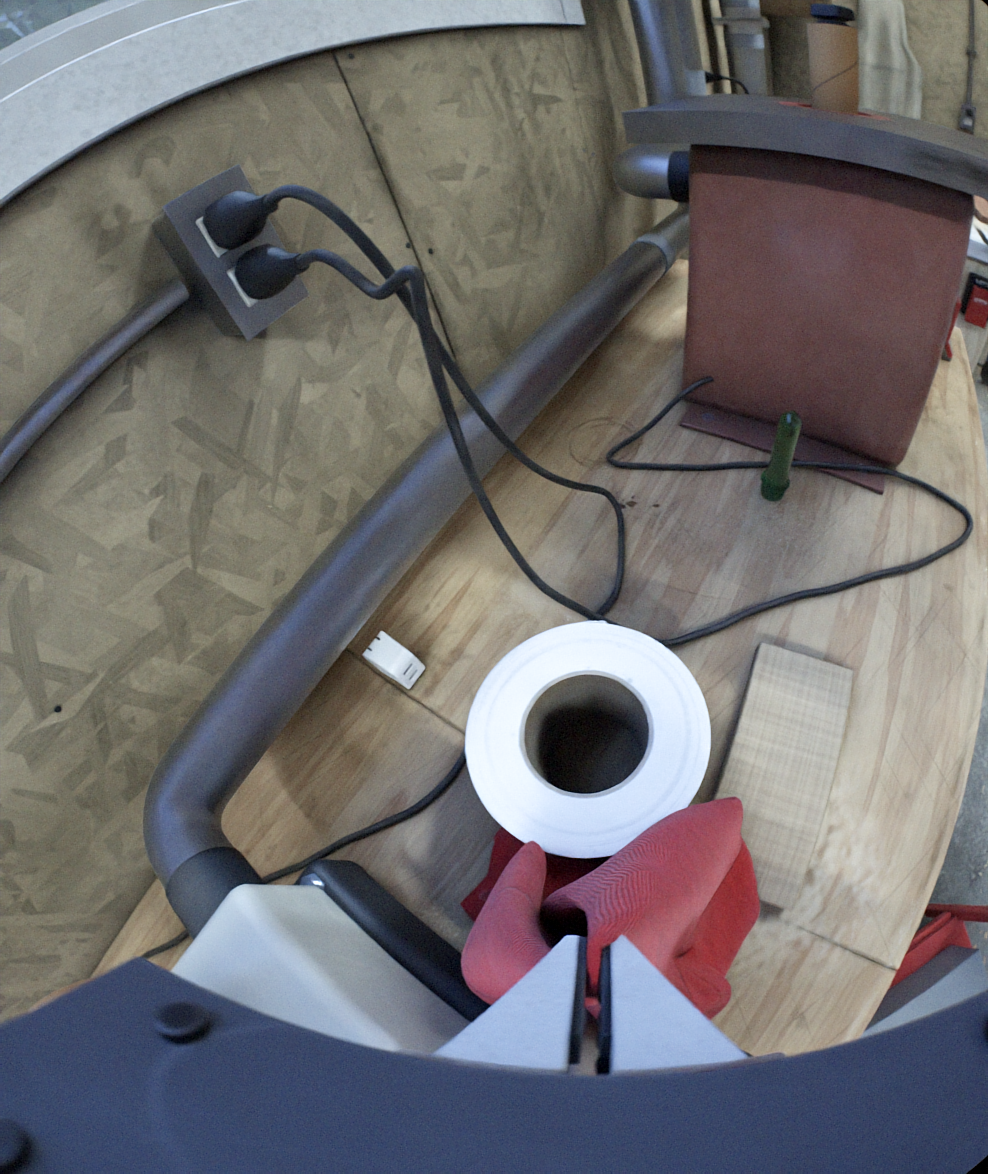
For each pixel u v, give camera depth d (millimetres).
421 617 483
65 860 294
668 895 110
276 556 405
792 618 368
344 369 382
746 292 377
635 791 244
